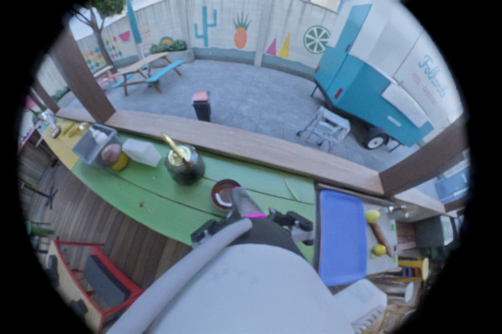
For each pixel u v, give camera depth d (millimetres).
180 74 3051
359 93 1419
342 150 2017
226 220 142
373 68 1002
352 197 489
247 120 2119
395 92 1062
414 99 932
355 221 443
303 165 485
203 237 119
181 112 2099
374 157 2087
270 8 2164
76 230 769
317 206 495
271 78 3456
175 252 992
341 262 347
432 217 574
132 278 741
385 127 1690
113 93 2574
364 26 767
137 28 1351
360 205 475
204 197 425
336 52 1595
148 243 983
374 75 1074
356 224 435
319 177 478
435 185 2026
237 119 2107
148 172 448
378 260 344
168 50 3522
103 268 581
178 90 2569
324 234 395
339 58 1536
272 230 65
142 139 535
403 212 376
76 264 537
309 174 477
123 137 532
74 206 914
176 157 355
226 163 510
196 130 529
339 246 384
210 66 3684
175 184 437
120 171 430
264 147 513
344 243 390
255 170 506
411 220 832
